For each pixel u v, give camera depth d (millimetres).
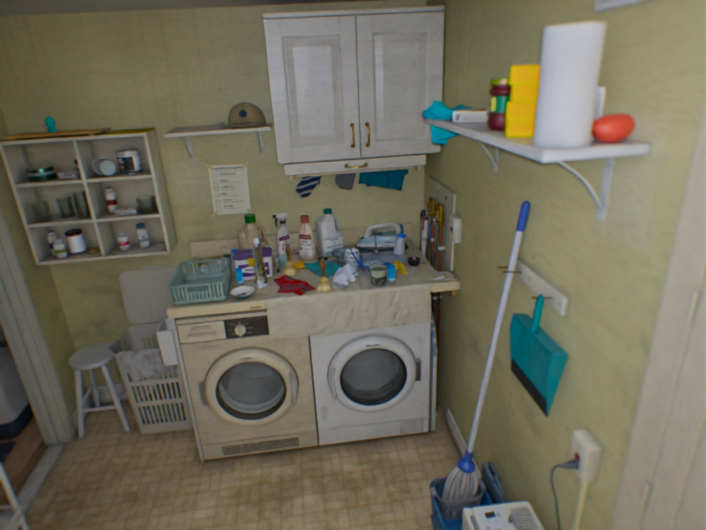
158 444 2591
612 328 1137
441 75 2175
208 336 2144
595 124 970
